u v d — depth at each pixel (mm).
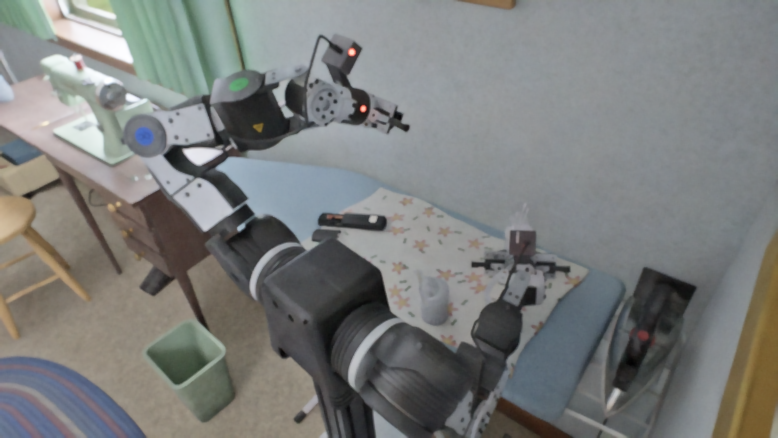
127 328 2161
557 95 1026
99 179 1655
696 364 818
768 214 775
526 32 994
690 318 1124
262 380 1939
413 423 527
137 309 2241
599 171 1062
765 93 814
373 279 613
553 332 977
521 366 923
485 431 1745
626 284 1178
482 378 743
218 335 2109
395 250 1169
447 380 531
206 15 1417
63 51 2420
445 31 1103
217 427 1803
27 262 2505
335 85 721
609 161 1036
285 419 1811
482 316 775
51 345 2114
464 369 546
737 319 618
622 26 885
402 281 1094
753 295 326
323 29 1319
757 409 235
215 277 2367
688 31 830
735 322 622
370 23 1215
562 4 925
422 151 1342
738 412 236
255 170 1449
